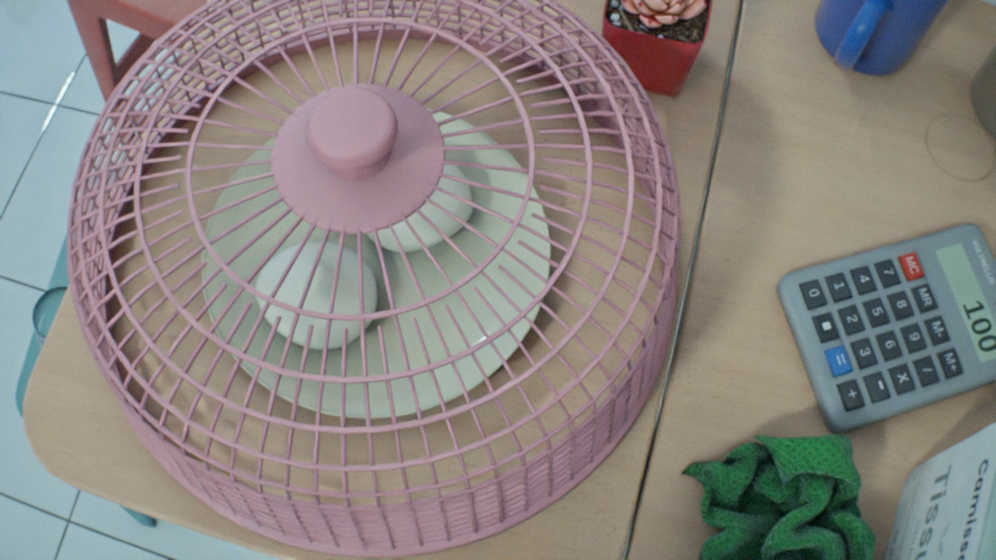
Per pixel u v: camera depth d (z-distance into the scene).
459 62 0.633
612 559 0.508
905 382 0.533
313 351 0.543
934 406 0.546
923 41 0.654
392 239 0.548
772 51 0.644
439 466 0.527
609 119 0.601
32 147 1.432
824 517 0.504
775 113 0.624
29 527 1.200
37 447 0.523
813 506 0.490
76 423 0.530
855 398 0.531
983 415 0.544
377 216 0.442
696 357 0.555
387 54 0.634
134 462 0.522
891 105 0.630
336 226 0.440
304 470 0.524
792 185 0.602
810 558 0.500
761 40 0.647
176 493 0.516
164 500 0.514
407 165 0.452
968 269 0.561
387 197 0.445
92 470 0.519
